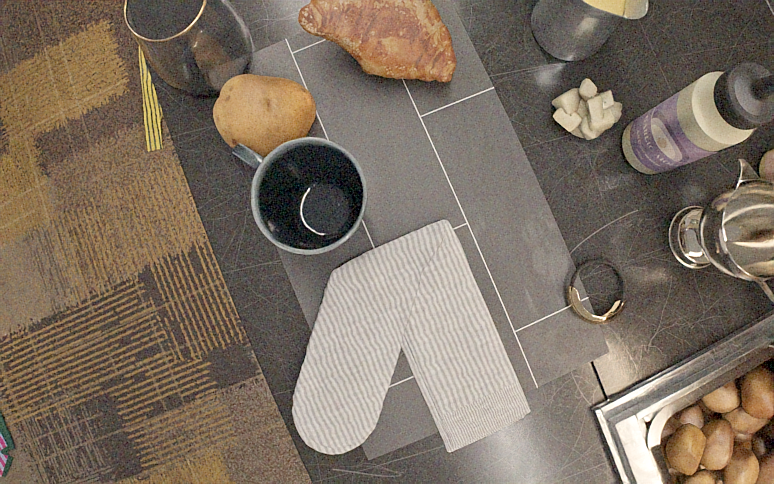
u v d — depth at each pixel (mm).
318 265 444
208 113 454
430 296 430
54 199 1353
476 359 430
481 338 431
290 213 430
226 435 1309
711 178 451
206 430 1310
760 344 421
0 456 1291
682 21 462
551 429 434
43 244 1343
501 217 447
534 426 435
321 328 431
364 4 398
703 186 450
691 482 469
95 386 1316
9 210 1350
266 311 441
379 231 446
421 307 429
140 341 1326
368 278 425
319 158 393
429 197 448
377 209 447
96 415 1310
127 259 1342
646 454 413
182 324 1330
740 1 465
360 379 428
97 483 1296
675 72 458
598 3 398
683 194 450
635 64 459
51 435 1304
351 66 456
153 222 1349
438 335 431
